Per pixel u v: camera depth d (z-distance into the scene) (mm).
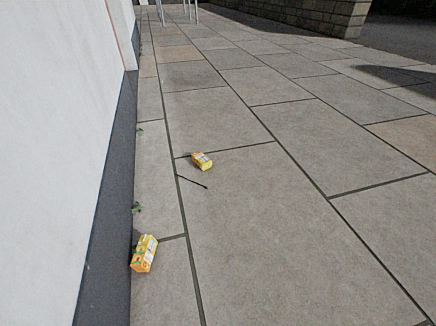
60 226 350
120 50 2076
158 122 1367
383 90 1745
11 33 320
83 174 474
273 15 5066
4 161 261
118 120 878
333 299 592
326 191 904
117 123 851
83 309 355
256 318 560
